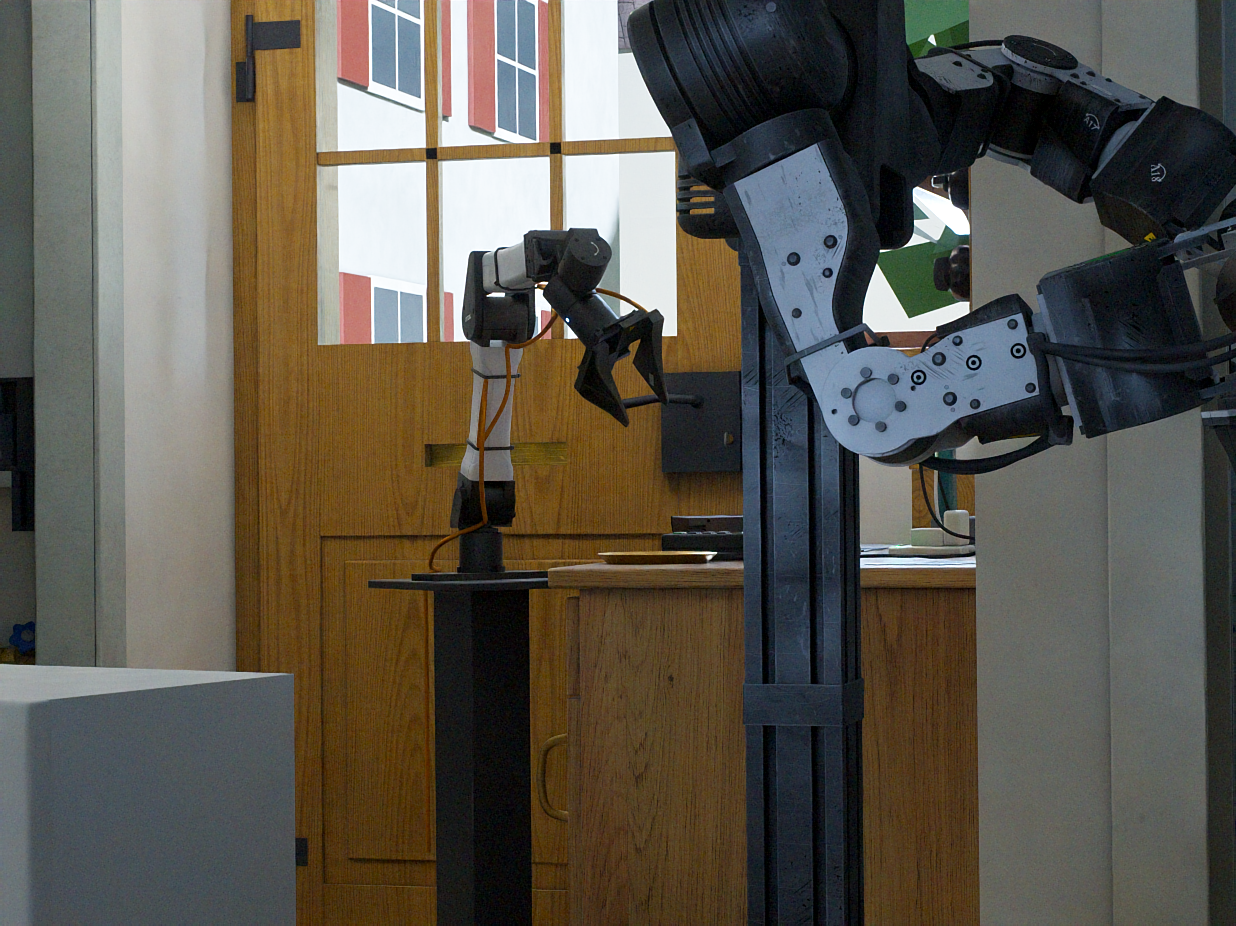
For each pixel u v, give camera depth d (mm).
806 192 1387
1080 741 2616
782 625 1555
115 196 4131
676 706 2986
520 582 3582
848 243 1379
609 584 2991
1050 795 2622
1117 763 2595
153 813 2193
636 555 3124
